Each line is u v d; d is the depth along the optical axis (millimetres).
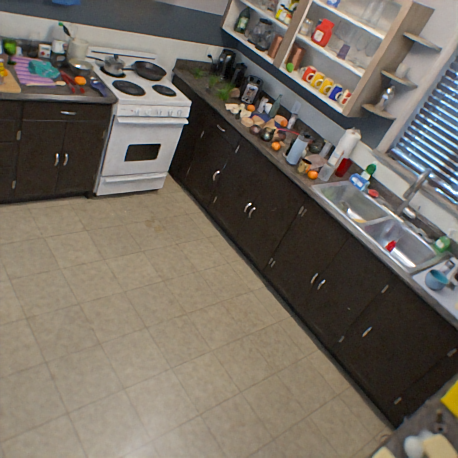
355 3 3076
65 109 2738
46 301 2545
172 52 3649
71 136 2897
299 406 2589
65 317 2506
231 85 3701
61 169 3031
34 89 2582
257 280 3356
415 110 2898
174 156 3974
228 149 3397
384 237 2978
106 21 3147
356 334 2736
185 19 3510
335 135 3347
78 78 2807
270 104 3695
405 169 2981
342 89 3246
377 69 2772
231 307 3032
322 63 3345
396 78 2773
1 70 2405
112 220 3311
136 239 3238
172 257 3222
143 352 2505
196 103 3631
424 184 2880
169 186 3952
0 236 2806
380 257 2510
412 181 2910
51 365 2253
